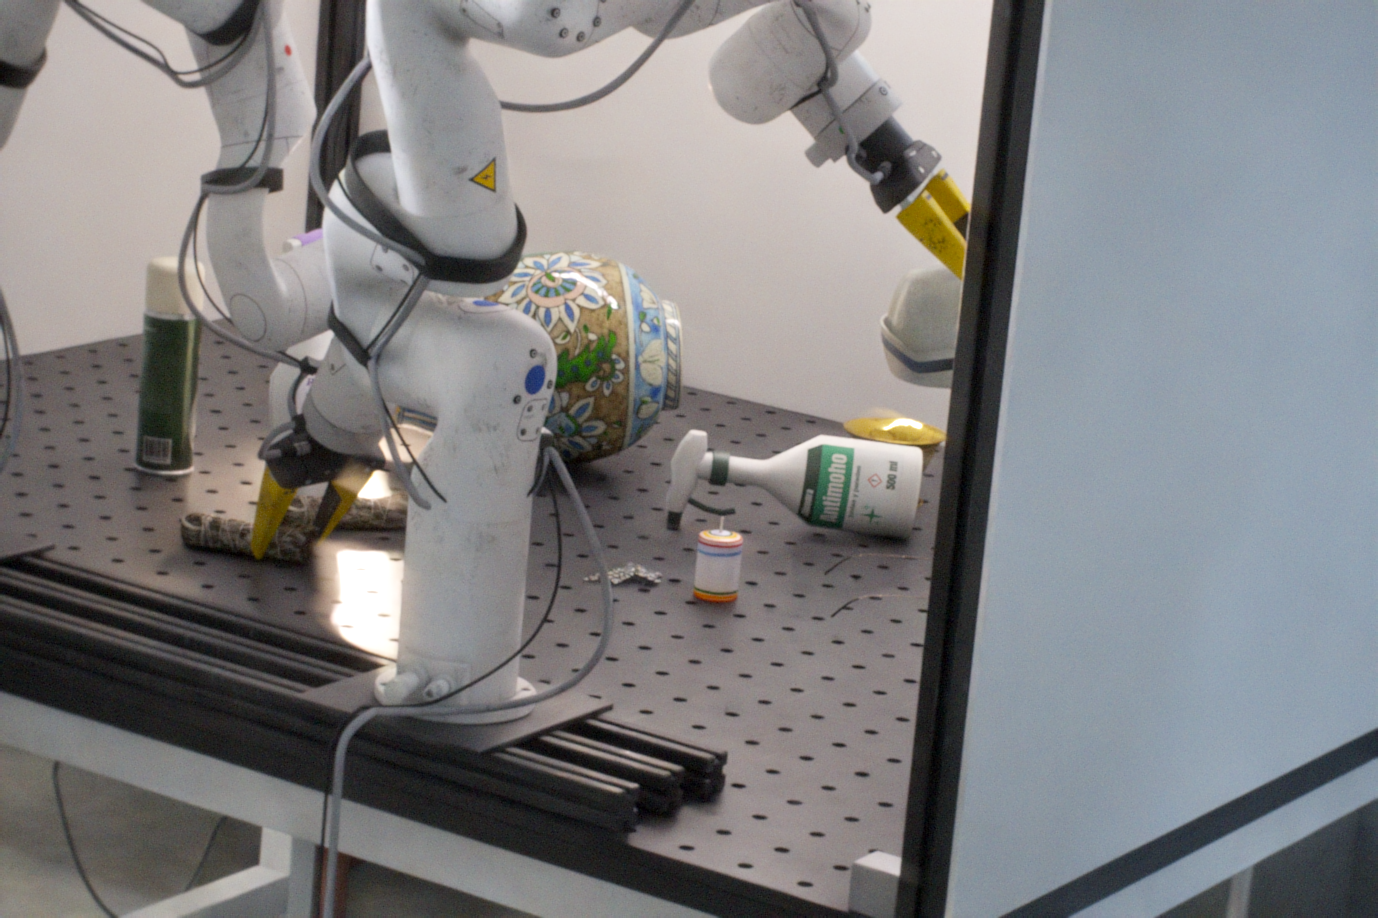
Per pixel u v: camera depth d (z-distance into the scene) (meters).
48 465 3.843
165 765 3.190
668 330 3.983
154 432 3.829
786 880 2.894
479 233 2.965
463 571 3.047
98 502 3.728
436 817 3.034
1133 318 2.846
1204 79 2.863
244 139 3.370
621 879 2.948
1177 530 2.982
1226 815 3.184
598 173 4.452
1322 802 3.377
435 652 3.064
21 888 5.283
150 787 3.202
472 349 3.006
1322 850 5.190
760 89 3.198
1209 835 3.164
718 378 4.405
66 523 3.647
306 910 4.822
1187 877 3.169
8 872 5.336
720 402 4.369
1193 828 3.132
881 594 3.668
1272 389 3.076
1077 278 2.759
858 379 4.307
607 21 2.917
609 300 3.935
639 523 3.835
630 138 4.421
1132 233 2.817
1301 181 3.042
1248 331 3.017
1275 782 3.253
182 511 3.724
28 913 5.198
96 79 4.285
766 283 4.353
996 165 2.692
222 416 4.097
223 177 3.355
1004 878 2.854
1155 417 2.910
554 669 3.346
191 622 3.324
